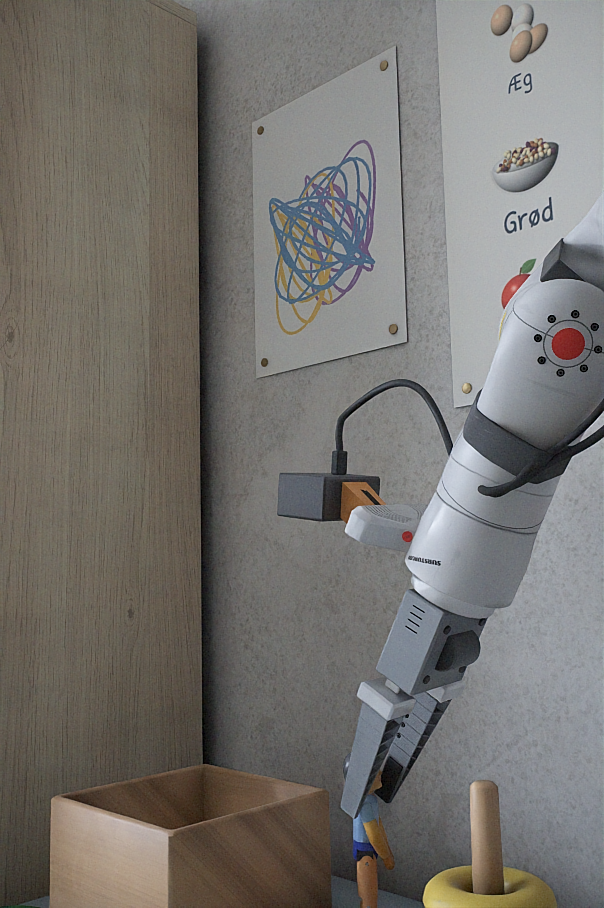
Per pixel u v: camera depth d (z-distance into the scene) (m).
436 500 0.577
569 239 0.559
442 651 0.587
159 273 1.004
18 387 0.867
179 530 0.986
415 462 0.828
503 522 0.550
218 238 1.058
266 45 1.023
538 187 0.755
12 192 0.885
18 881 0.815
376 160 0.887
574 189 0.731
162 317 1.001
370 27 0.910
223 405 1.028
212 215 1.069
